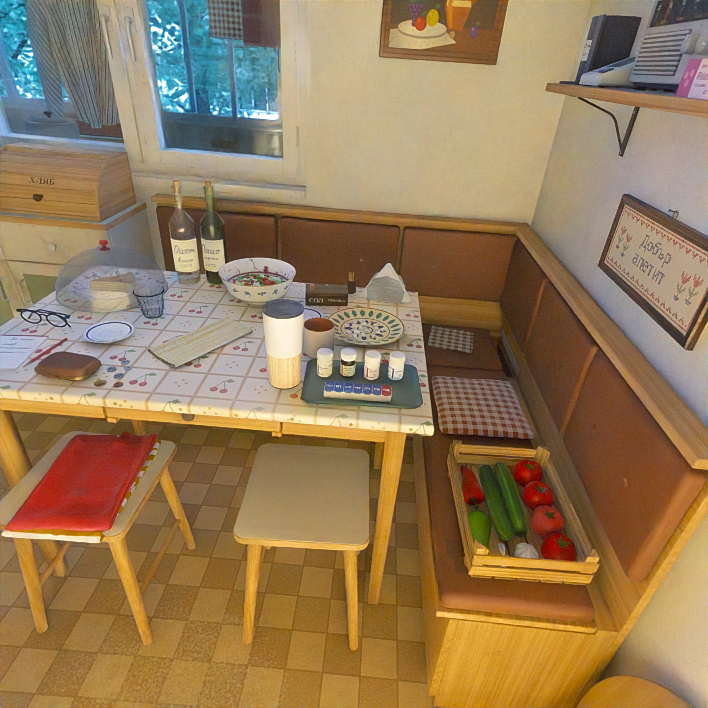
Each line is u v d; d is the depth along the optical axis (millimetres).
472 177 1823
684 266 934
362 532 1112
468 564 1027
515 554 1056
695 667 840
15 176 1658
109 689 1209
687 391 910
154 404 1004
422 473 1608
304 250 1934
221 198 1923
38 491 1115
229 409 1001
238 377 1098
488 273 1938
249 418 1009
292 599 1429
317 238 1905
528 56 1615
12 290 1829
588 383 1138
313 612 1399
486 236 1861
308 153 1814
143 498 1161
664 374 982
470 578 1031
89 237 1698
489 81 1658
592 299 1264
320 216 1896
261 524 1114
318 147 1800
